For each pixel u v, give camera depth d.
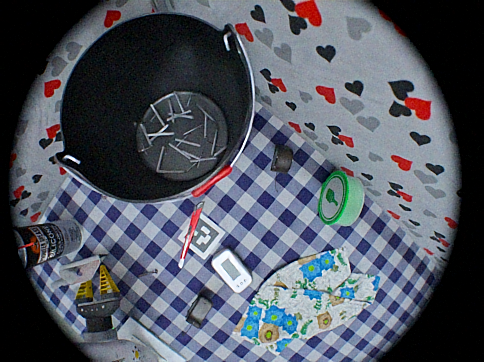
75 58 0.322
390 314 0.510
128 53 0.362
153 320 0.509
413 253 0.516
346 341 0.508
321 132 0.431
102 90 0.375
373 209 0.520
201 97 0.523
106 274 0.438
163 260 0.515
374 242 0.517
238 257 0.507
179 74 0.460
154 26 0.330
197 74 0.451
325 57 0.256
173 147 0.504
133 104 0.469
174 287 0.513
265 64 0.365
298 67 0.311
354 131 0.346
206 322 0.510
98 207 0.519
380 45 0.185
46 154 0.409
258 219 0.519
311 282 0.510
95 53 0.318
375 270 0.514
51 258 0.409
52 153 0.424
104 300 0.412
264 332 0.500
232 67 0.348
